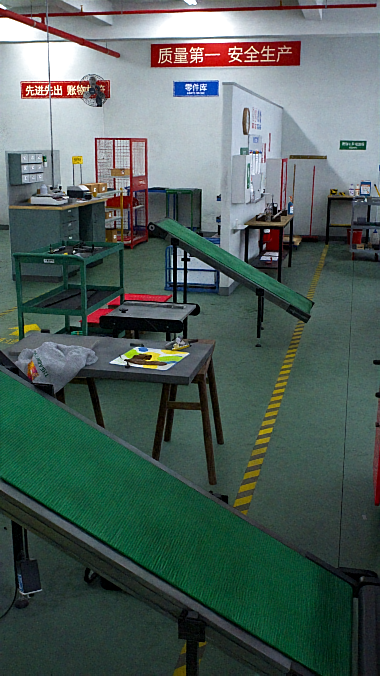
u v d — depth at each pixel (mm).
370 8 10202
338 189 12336
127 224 13299
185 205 12977
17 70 13016
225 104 7456
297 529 3132
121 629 2474
